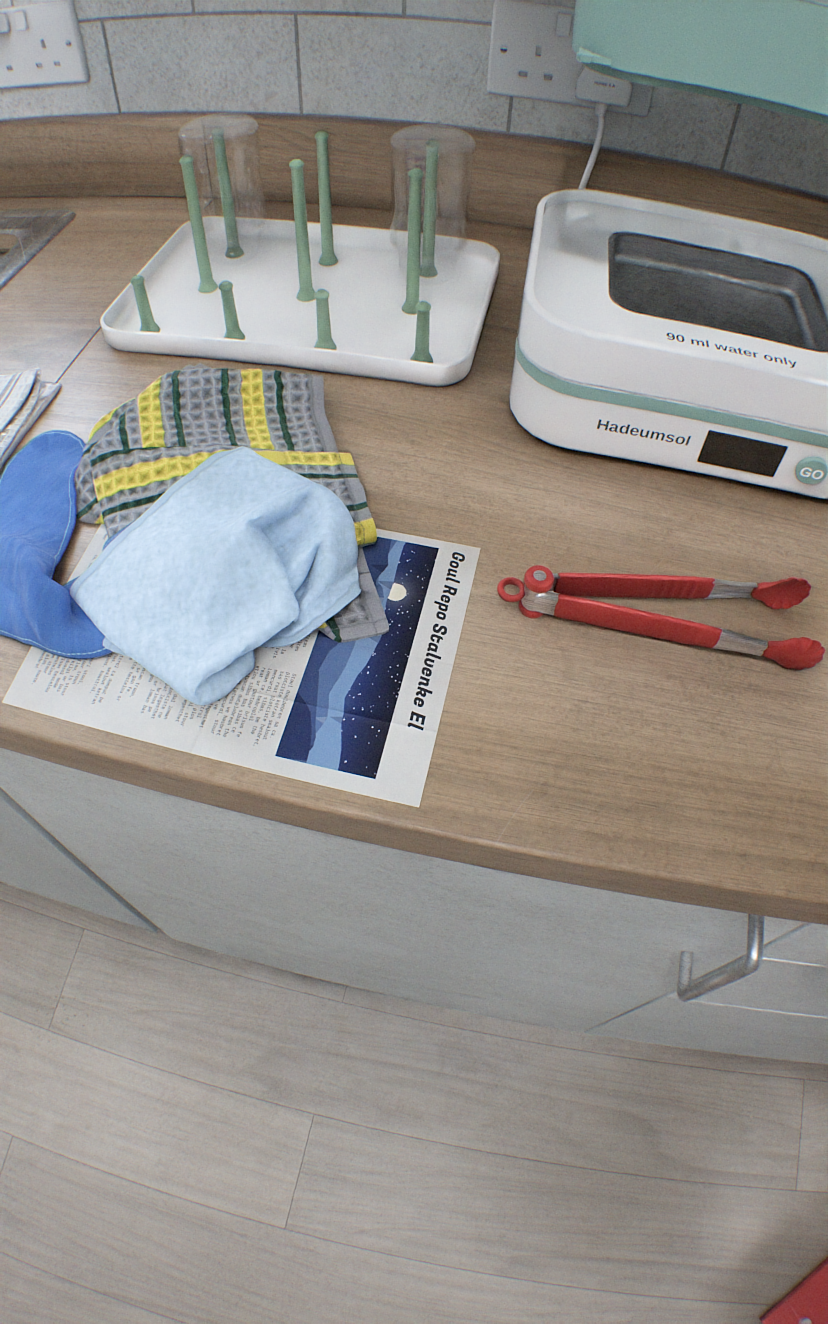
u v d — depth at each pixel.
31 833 0.702
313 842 0.485
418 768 0.383
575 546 0.465
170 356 0.564
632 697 0.408
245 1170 1.000
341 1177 1.001
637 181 0.622
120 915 1.003
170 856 0.614
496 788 0.379
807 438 0.448
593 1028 0.940
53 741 0.386
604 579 0.423
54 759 0.410
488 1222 0.968
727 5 0.265
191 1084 1.066
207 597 0.399
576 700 0.407
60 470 0.483
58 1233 0.926
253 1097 1.061
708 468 0.488
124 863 0.687
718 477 0.504
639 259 0.532
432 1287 0.915
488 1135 1.039
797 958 0.505
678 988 0.520
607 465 0.505
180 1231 0.944
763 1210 0.964
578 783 0.381
